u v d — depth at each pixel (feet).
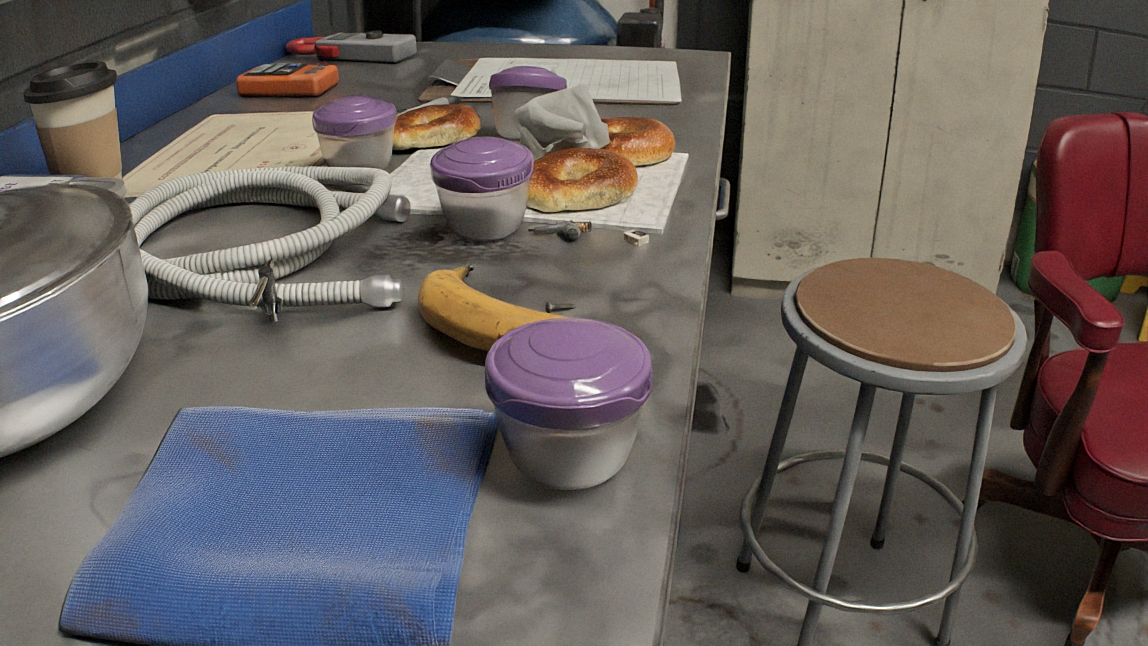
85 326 1.396
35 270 1.344
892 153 7.379
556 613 1.193
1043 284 4.200
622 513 1.376
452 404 1.639
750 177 7.726
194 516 1.296
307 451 1.468
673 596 5.106
